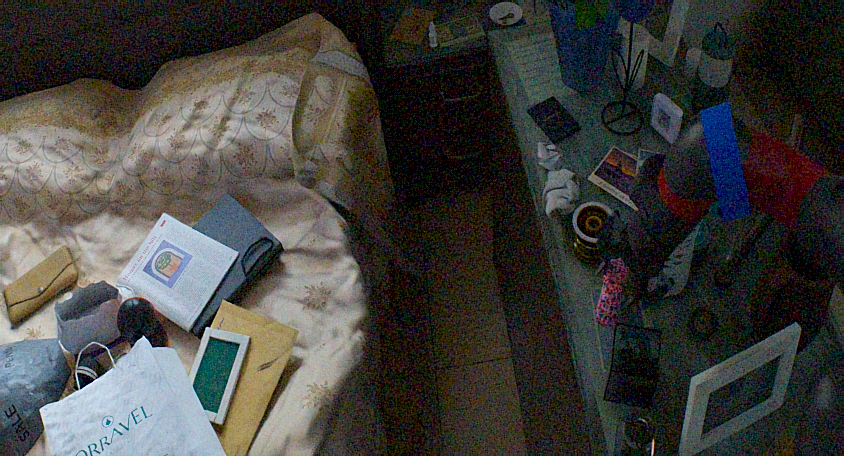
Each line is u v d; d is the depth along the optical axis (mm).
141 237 1825
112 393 1358
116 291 1660
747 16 2208
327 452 1245
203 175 1823
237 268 1607
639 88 1316
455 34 1975
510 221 1573
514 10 1948
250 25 2157
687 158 716
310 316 1508
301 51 1952
